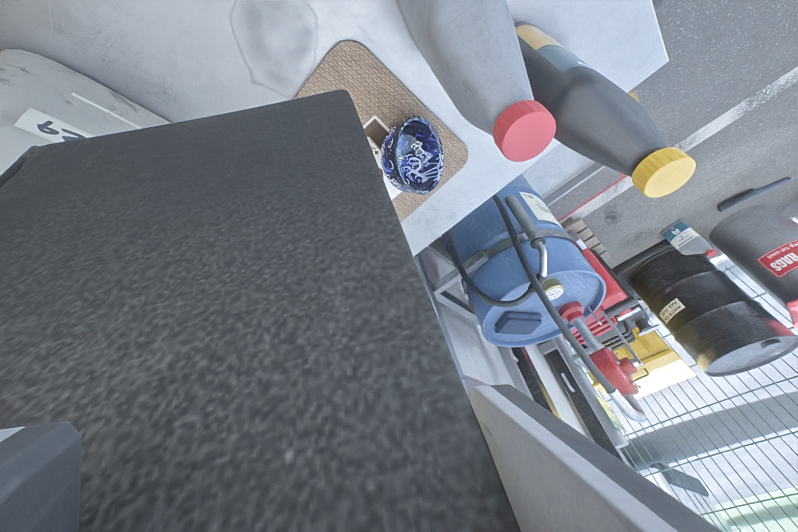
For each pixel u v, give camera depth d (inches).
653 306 90.65
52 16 15.05
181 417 2.85
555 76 14.87
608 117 14.11
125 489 2.56
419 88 19.35
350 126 6.21
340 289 3.56
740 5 55.57
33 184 6.05
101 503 2.53
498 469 2.45
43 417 3.04
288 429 2.66
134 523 2.41
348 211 4.48
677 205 82.29
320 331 3.23
